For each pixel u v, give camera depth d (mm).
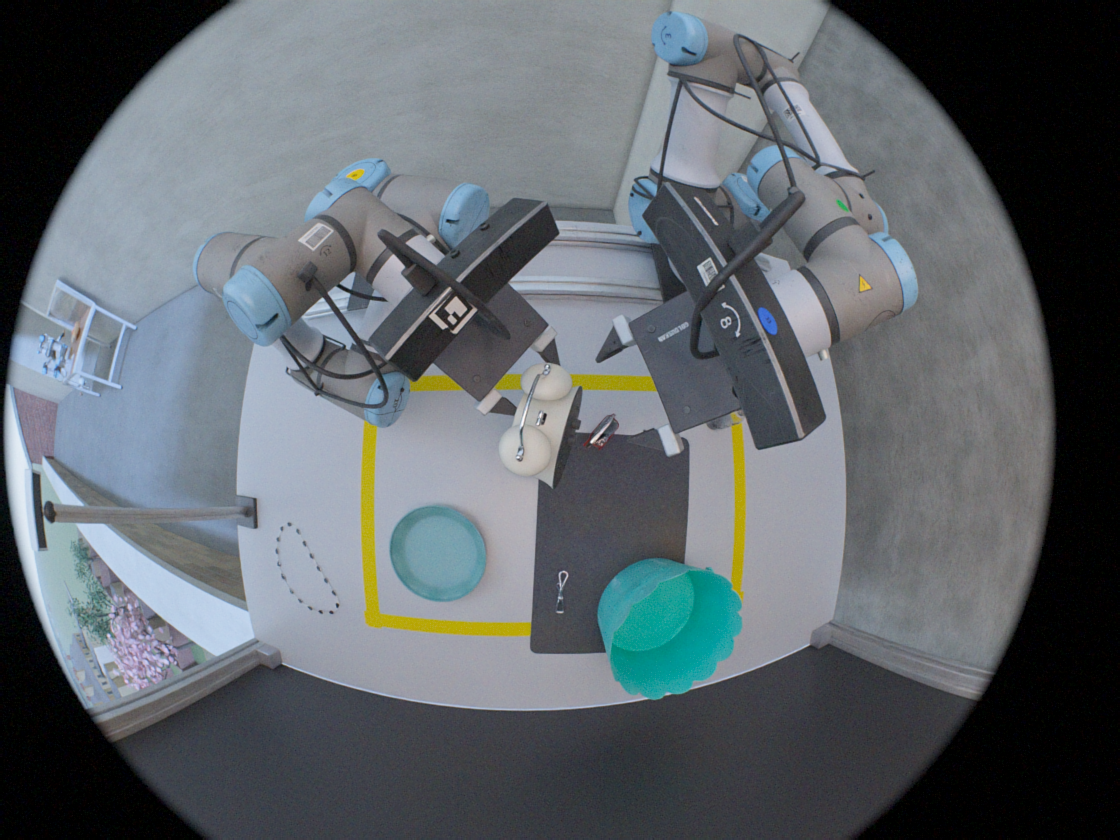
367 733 295
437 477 472
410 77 639
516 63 635
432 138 984
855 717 151
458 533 456
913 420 349
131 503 1197
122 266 748
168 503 1220
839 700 211
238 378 1346
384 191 293
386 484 470
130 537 767
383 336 154
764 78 120
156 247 869
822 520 459
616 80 689
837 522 457
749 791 136
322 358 350
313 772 174
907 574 307
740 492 469
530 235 159
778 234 723
